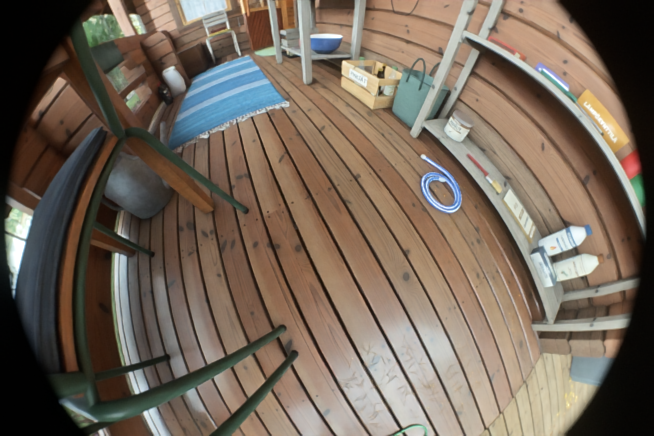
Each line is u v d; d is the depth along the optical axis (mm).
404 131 794
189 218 571
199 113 920
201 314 426
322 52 897
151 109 886
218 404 297
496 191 501
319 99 919
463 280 476
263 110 866
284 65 1293
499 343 357
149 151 268
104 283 326
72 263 55
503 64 289
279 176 648
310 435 273
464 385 313
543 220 393
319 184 631
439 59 531
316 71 1178
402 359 383
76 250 63
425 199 612
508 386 262
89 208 92
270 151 710
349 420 301
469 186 653
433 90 519
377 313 447
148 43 598
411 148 749
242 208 549
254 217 574
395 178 651
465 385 312
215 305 444
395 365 376
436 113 753
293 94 958
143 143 243
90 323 194
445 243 536
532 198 428
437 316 447
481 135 570
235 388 333
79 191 81
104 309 280
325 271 501
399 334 417
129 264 470
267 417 297
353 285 483
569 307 250
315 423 296
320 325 434
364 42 860
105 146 116
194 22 1110
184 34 1193
